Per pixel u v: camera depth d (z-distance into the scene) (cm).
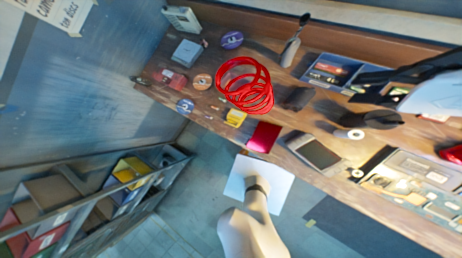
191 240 141.9
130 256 169.2
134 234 168.0
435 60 11.6
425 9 24.4
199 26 55.7
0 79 38.0
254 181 59.5
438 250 34.0
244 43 51.5
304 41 42.9
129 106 76.5
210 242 134.9
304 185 109.6
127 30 52.7
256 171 65.4
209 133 138.2
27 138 51.3
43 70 43.0
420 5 24.2
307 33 39.4
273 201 62.6
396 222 36.7
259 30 47.4
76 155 71.6
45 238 53.1
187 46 56.6
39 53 40.2
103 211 94.0
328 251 103.4
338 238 101.3
